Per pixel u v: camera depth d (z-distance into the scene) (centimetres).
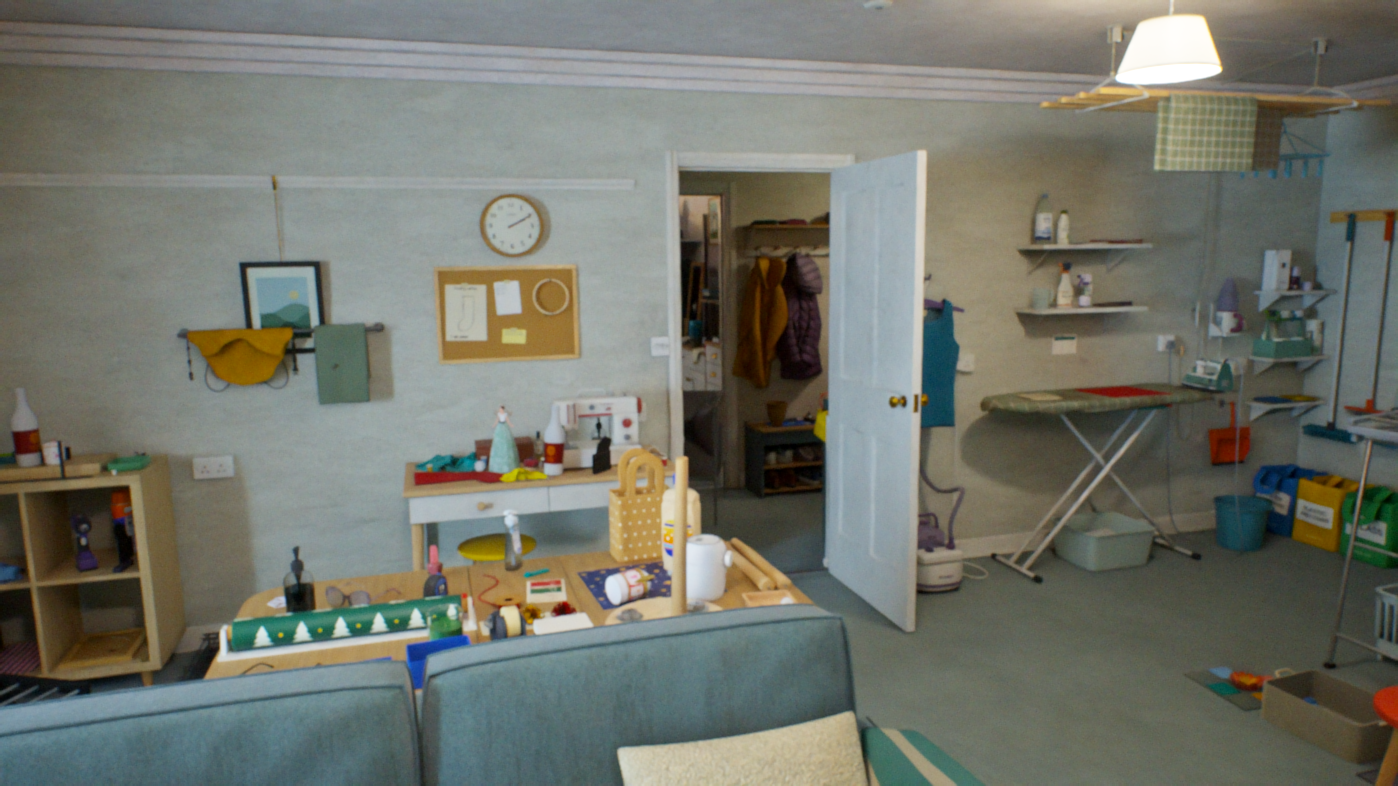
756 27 355.9
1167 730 312.4
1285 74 468.1
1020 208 470.1
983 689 343.3
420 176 386.4
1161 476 521.8
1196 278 508.1
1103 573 464.3
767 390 641.5
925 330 437.6
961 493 445.6
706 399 602.6
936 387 444.7
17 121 343.5
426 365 398.5
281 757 139.7
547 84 394.0
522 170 397.7
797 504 599.4
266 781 139.3
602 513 431.1
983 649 377.8
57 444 335.9
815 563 485.1
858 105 436.9
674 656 160.1
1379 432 338.8
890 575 404.9
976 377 477.6
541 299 407.5
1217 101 356.6
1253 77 475.2
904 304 379.0
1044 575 462.6
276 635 207.2
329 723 141.9
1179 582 450.4
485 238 393.7
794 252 616.5
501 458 378.5
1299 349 516.4
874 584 420.5
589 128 403.1
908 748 175.6
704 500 612.2
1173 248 500.7
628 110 406.7
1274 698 314.4
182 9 319.5
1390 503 487.6
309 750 140.9
